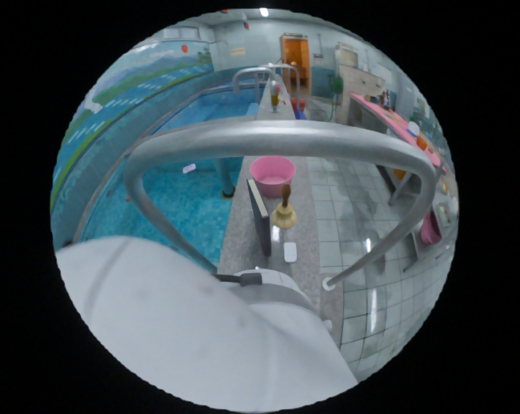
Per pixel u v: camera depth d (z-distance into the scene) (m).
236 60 2.913
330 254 1.054
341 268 0.976
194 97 2.198
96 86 0.364
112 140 0.959
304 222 0.495
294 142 0.131
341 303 0.676
